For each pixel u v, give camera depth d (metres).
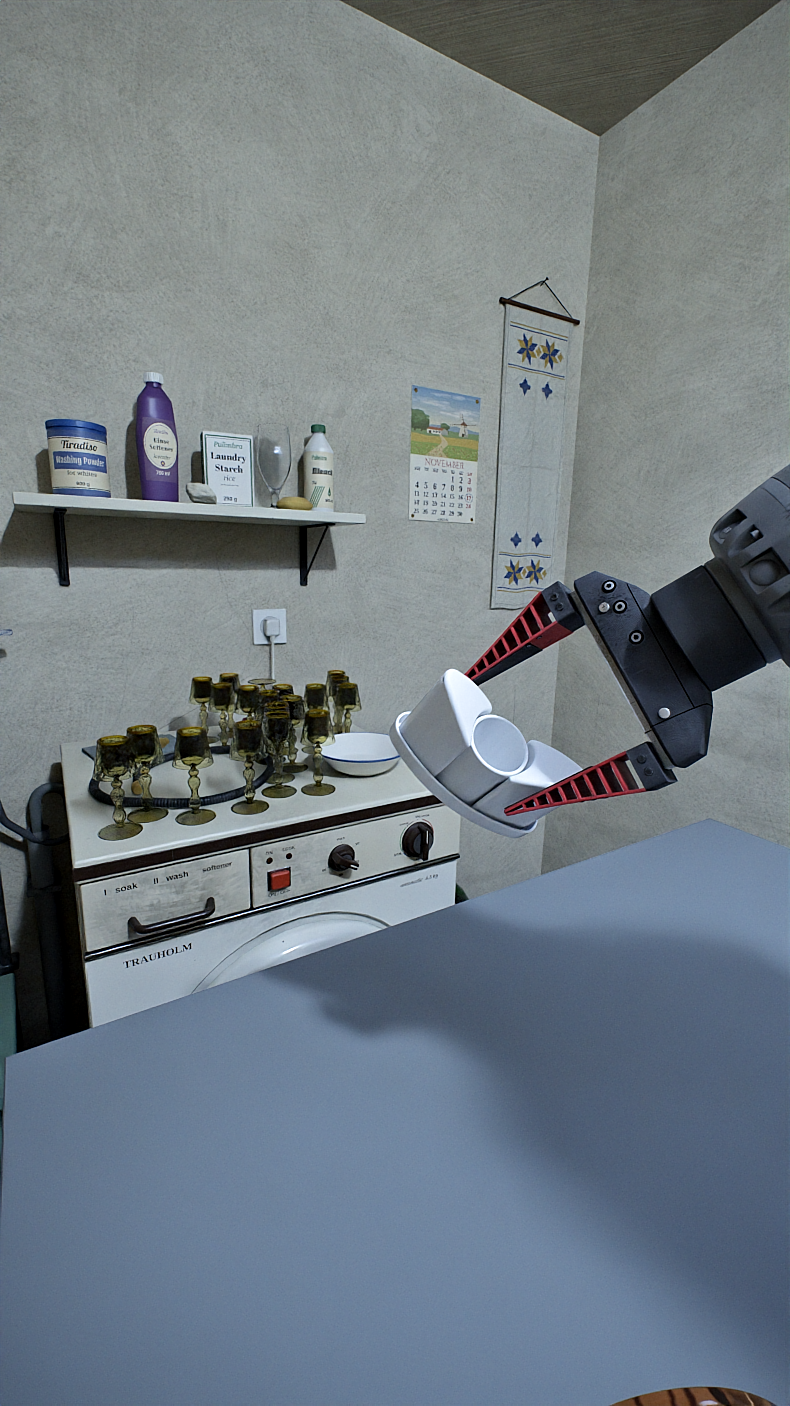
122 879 0.772
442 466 1.609
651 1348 0.349
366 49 1.314
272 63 1.230
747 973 0.676
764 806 1.430
